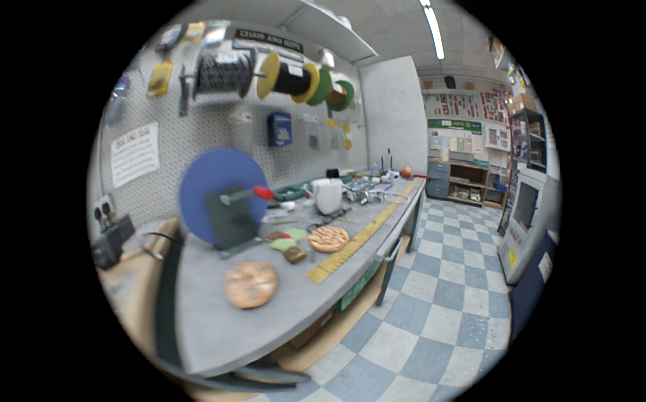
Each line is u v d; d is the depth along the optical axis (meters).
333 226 0.358
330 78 0.530
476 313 0.360
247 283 0.165
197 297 0.132
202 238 0.232
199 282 0.164
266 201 0.344
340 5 0.526
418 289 0.830
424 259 1.129
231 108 0.471
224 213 0.258
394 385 0.197
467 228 1.367
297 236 0.308
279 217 0.441
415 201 0.494
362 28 0.992
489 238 0.983
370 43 1.365
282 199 0.582
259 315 0.131
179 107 0.286
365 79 1.084
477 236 1.131
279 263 0.236
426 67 1.658
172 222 0.315
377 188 0.680
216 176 0.243
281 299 0.161
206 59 0.178
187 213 0.203
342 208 0.470
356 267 0.214
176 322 0.097
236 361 0.062
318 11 0.321
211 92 0.325
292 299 0.161
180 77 0.160
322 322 0.530
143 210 0.244
